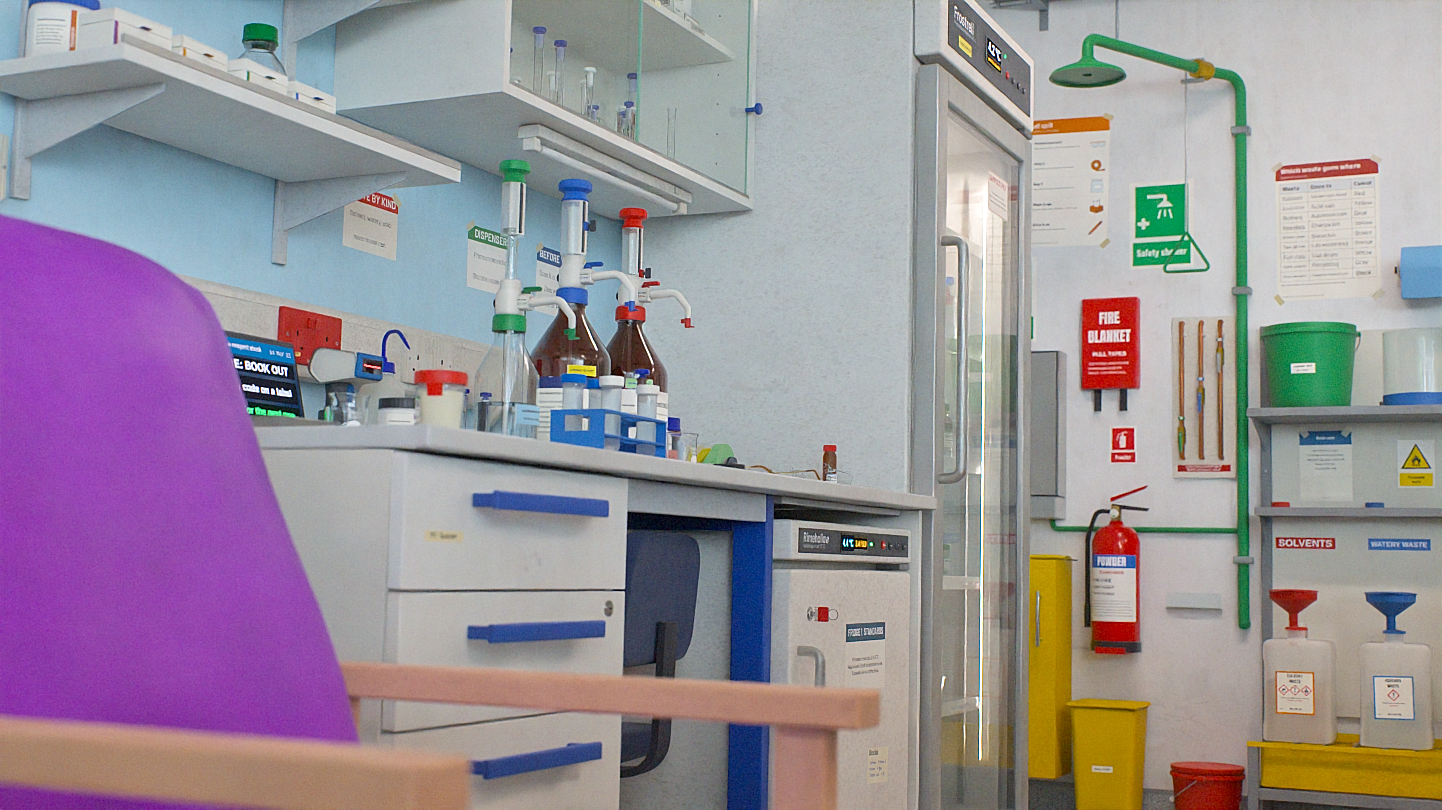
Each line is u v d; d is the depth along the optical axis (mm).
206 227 2610
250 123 2387
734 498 2676
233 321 2579
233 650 1364
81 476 1316
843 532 3023
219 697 1328
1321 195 5216
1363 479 5073
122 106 2214
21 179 2279
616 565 2262
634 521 2890
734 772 2766
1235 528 5217
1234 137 5347
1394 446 5044
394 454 1858
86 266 1460
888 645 3220
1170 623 5290
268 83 2389
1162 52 5471
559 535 2134
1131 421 5401
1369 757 4732
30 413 1304
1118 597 5201
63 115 2259
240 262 2677
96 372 1392
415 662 1858
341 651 1863
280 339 2664
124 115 2359
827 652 2949
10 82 2206
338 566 1876
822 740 1392
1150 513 5348
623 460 2223
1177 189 5406
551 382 2742
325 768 848
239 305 2592
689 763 2866
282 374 2578
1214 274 5333
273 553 1479
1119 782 5107
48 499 1274
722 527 2818
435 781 841
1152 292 5411
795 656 2824
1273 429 5197
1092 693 5373
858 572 3098
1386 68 5171
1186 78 5271
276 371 2567
